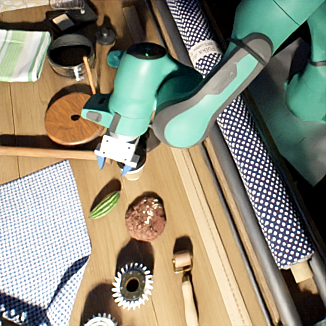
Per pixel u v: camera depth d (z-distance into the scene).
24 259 0.825
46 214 0.882
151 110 0.762
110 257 0.851
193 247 0.887
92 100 0.779
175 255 0.847
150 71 0.702
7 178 0.917
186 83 0.719
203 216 0.924
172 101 0.668
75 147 0.984
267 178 0.884
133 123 0.745
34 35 1.139
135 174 0.905
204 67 1.053
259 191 0.871
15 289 0.792
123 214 0.907
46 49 1.137
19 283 0.799
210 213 0.932
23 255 0.829
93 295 0.805
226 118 0.968
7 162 0.938
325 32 1.012
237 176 0.944
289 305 0.797
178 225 0.910
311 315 0.841
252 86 1.298
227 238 0.909
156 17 1.282
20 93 1.050
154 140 1.008
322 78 1.094
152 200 0.922
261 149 0.927
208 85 0.649
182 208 0.934
